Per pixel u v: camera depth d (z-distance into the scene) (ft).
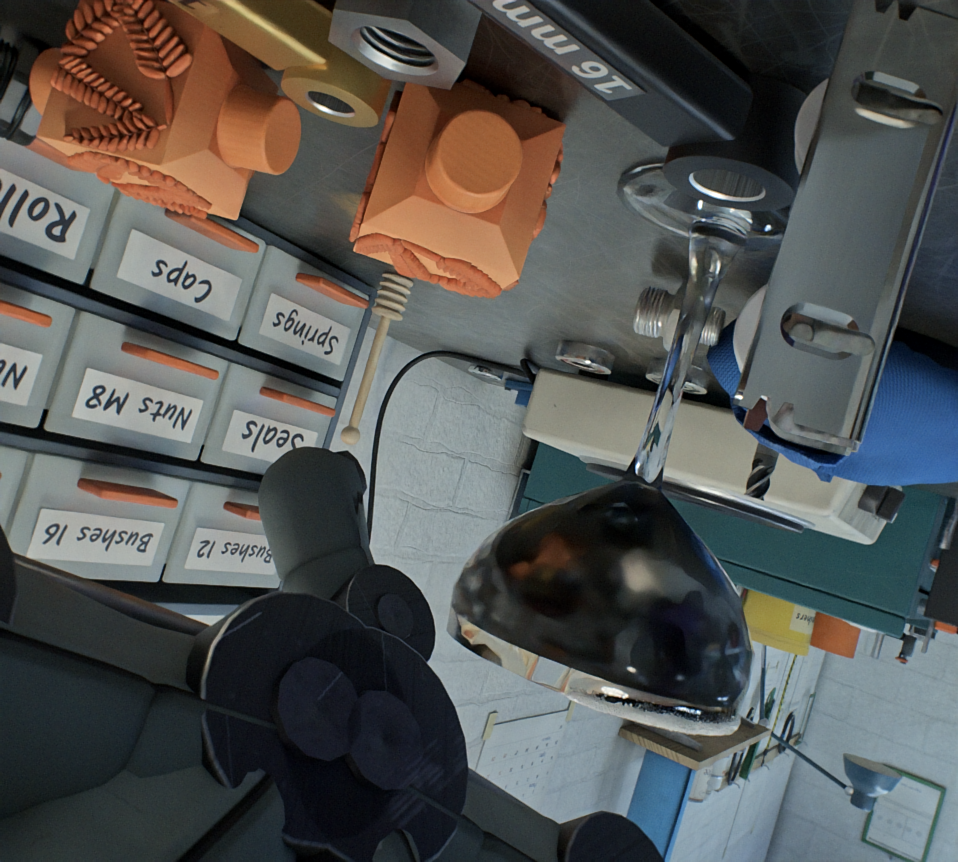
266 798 0.181
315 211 1.515
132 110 0.813
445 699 0.232
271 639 0.203
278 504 0.424
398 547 3.387
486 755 4.427
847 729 12.650
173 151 0.813
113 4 0.829
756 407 0.602
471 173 0.742
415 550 3.487
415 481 3.376
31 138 1.074
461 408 3.519
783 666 10.487
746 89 0.639
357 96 0.751
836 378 0.516
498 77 0.787
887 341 0.515
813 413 0.515
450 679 3.961
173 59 0.808
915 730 12.244
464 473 3.651
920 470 1.234
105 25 0.825
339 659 0.214
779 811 12.886
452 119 0.739
